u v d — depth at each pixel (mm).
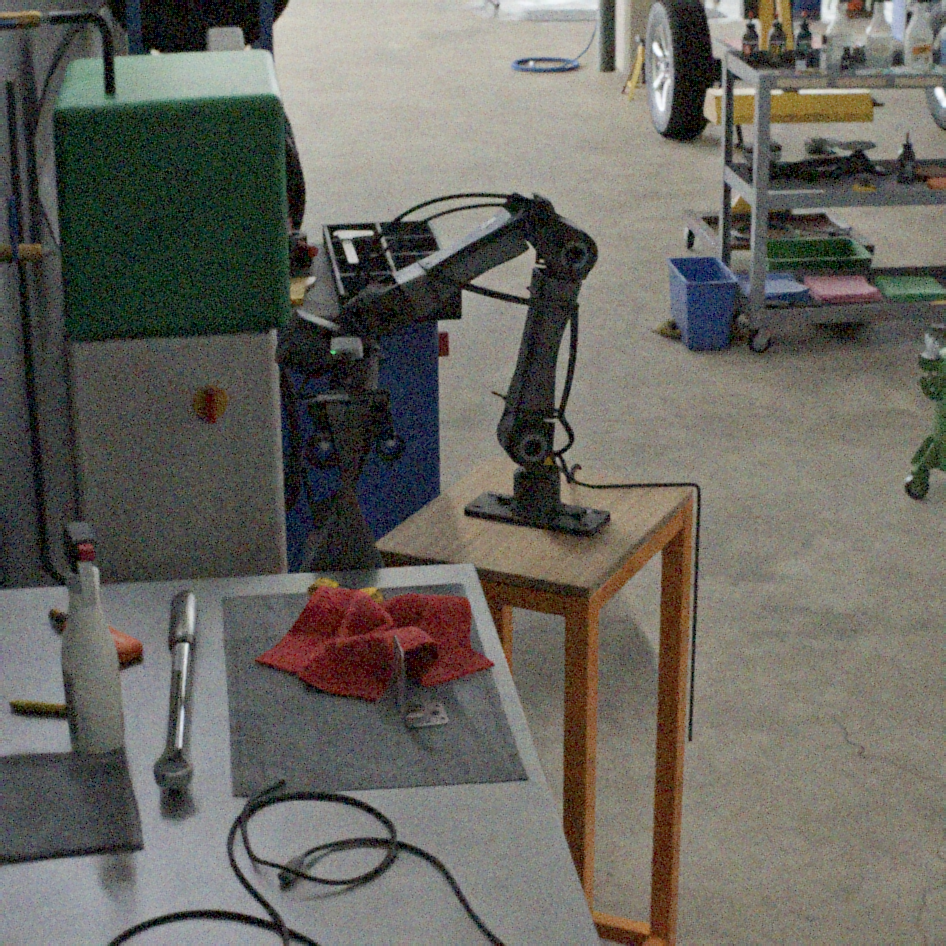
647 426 5802
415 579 2631
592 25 12258
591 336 6569
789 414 5886
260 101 2866
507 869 1996
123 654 2404
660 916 3219
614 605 4715
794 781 3961
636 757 4060
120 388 2994
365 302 2714
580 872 2827
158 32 6280
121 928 1897
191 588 2609
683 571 3002
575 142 9213
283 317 2981
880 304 6529
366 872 1992
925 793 3905
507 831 2062
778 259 7007
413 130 9479
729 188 6607
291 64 11132
